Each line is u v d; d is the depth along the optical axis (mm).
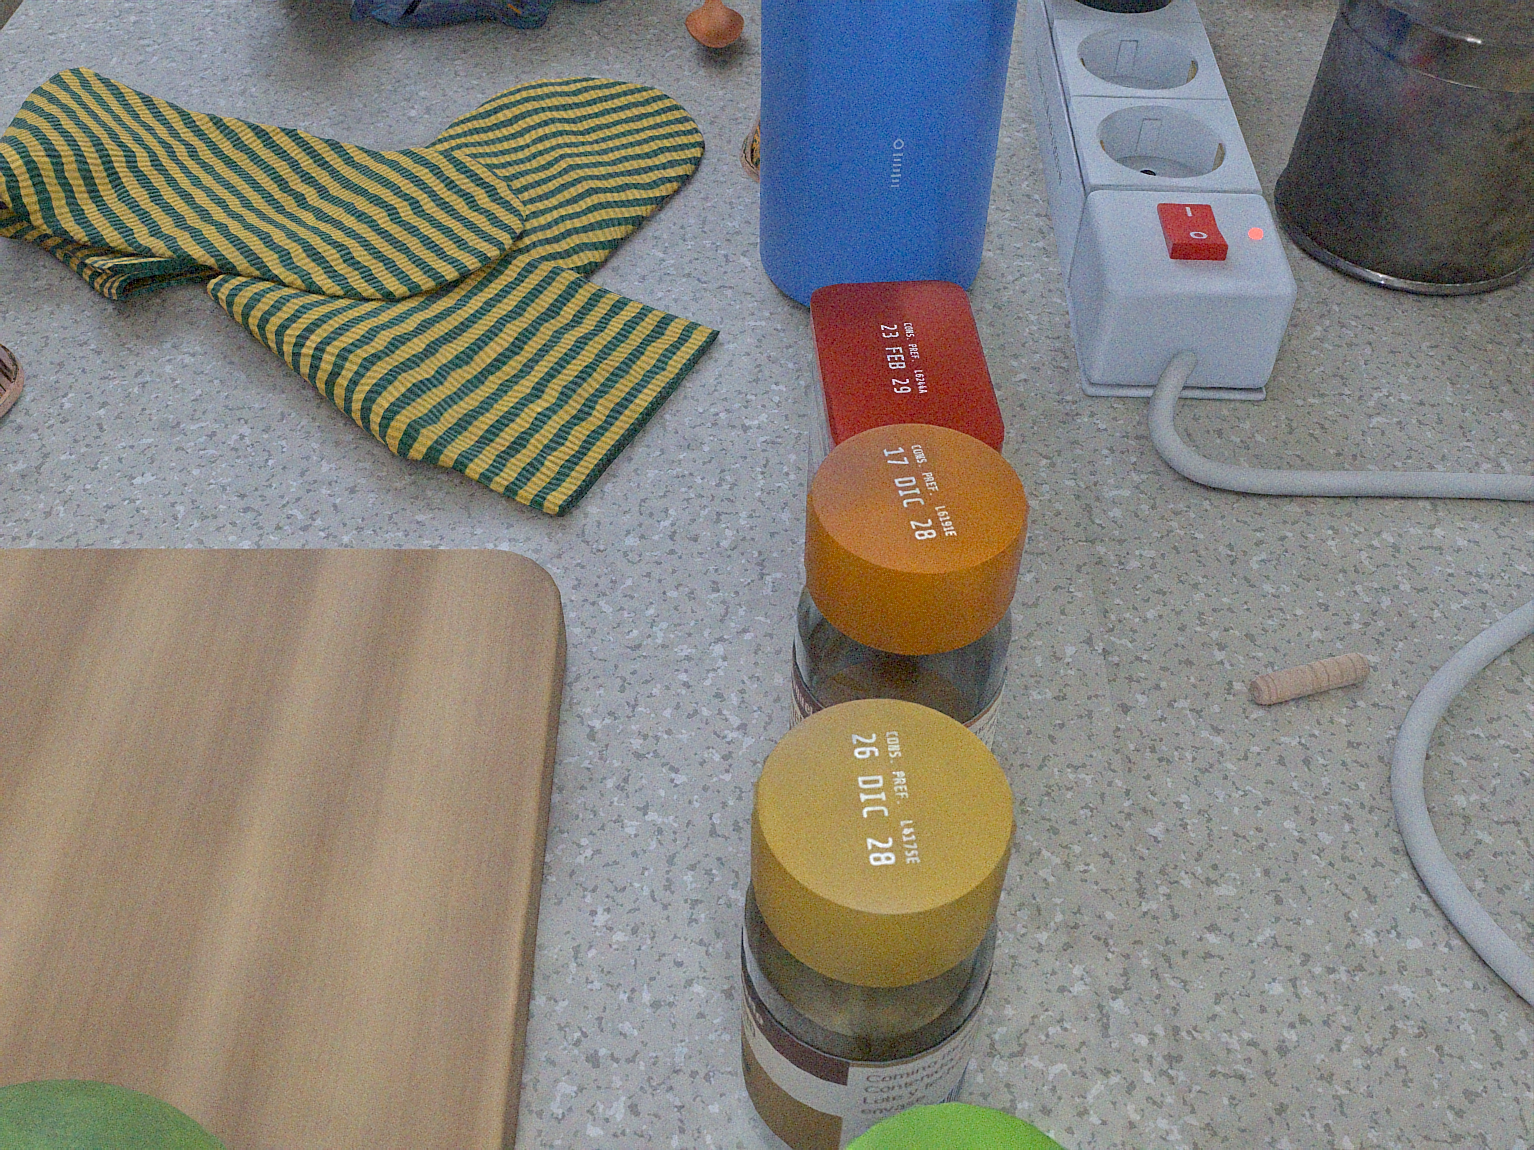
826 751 229
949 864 215
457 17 587
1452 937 324
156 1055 284
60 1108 222
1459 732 361
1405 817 338
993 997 313
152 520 405
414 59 574
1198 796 348
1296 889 331
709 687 368
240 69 568
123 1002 291
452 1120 276
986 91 418
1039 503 413
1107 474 421
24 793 324
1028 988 315
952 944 222
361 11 586
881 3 387
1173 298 415
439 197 496
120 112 521
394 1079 281
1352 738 360
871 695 326
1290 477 411
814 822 220
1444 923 326
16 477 416
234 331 461
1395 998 314
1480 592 392
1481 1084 301
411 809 322
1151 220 434
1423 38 427
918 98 407
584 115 539
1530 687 371
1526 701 368
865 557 257
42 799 323
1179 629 383
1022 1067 303
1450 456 428
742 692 367
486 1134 275
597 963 318
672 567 395
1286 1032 309
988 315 470
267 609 360
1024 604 388
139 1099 233
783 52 414
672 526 406
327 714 339
